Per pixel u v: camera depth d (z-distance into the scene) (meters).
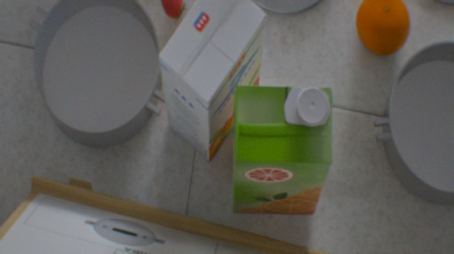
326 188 1.202
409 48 1.238
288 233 1.191
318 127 1.016
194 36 1.035
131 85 1.217
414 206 1.199
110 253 1.073
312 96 1.010
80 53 1.225
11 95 1.222
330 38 1.240
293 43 1.238
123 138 1.192
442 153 1.203
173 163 1.207
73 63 1.222
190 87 1.023
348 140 1.214
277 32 1.241
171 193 1.200
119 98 1.214
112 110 1.211
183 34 1.034
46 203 1.157
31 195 1.171
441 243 1.190
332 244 1.189
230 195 1.200
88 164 1.206
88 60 1.223
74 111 1.210
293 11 1.236
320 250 1.187
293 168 1.024
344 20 1.245
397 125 1.210
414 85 1.220
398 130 1.208
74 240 1.083
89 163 1.206
